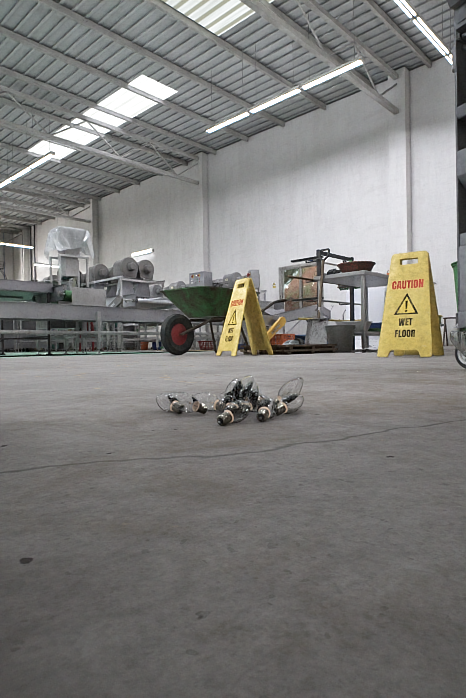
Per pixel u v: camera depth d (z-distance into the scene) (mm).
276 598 156
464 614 145
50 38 9378
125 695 114
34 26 9021
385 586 163
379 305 6436
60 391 918
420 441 401
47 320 5612
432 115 10292
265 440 415
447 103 10077
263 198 13519
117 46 9661
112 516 235
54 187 17859
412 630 138
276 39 9521
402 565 178
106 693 115
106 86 11070
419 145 10492
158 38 9431
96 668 124
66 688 117
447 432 438
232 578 170
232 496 263
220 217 14689
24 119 12673
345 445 390
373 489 271
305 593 159
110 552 194
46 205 20208
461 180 1393
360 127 11448
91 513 239
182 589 163
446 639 133
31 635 138
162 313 6420
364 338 4814
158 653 129
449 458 341
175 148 14289
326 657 127
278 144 13130
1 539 209
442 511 234
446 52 7799
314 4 8225
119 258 18436
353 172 11591
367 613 147
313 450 373
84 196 18734
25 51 9775
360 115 11444
